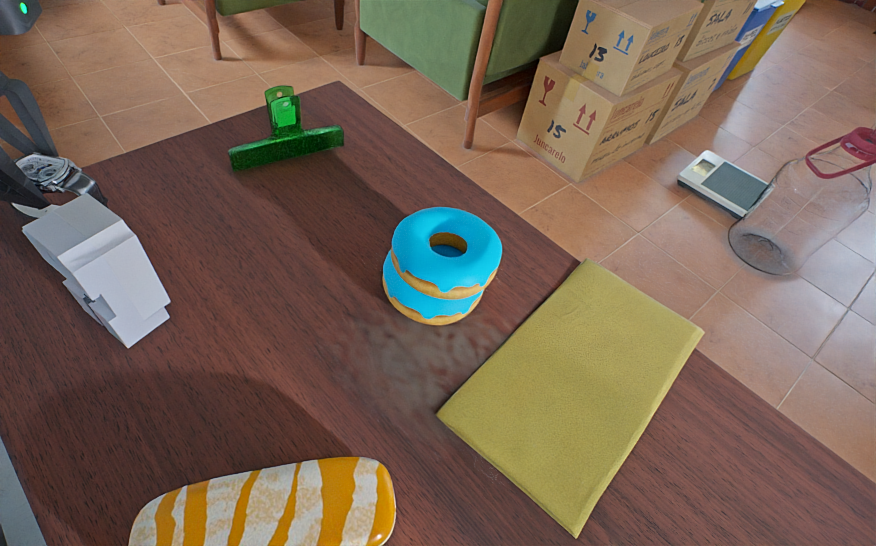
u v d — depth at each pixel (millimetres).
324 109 617
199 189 502
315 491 302
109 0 2460
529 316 446
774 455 388
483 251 393
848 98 2707
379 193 529
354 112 620
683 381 422
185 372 375
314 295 435
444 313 406
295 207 501
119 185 493
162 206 481
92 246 318
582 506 343
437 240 428
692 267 1721
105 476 323
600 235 1772
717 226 1879
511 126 2153
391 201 524
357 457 324
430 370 401
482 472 353
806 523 357
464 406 381
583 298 465
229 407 362
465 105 2219
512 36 1741
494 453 359
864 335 1610
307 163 547
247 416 359
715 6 1781
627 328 448
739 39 2231
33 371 362
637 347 435
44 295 404
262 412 363
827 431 1367
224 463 337
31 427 337
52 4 2371
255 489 298
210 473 332
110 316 356
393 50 2047
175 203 486
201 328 401
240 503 292
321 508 296
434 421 373
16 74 1983
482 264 386
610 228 1802
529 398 392
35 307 396
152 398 360
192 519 285
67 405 350
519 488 349
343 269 457
